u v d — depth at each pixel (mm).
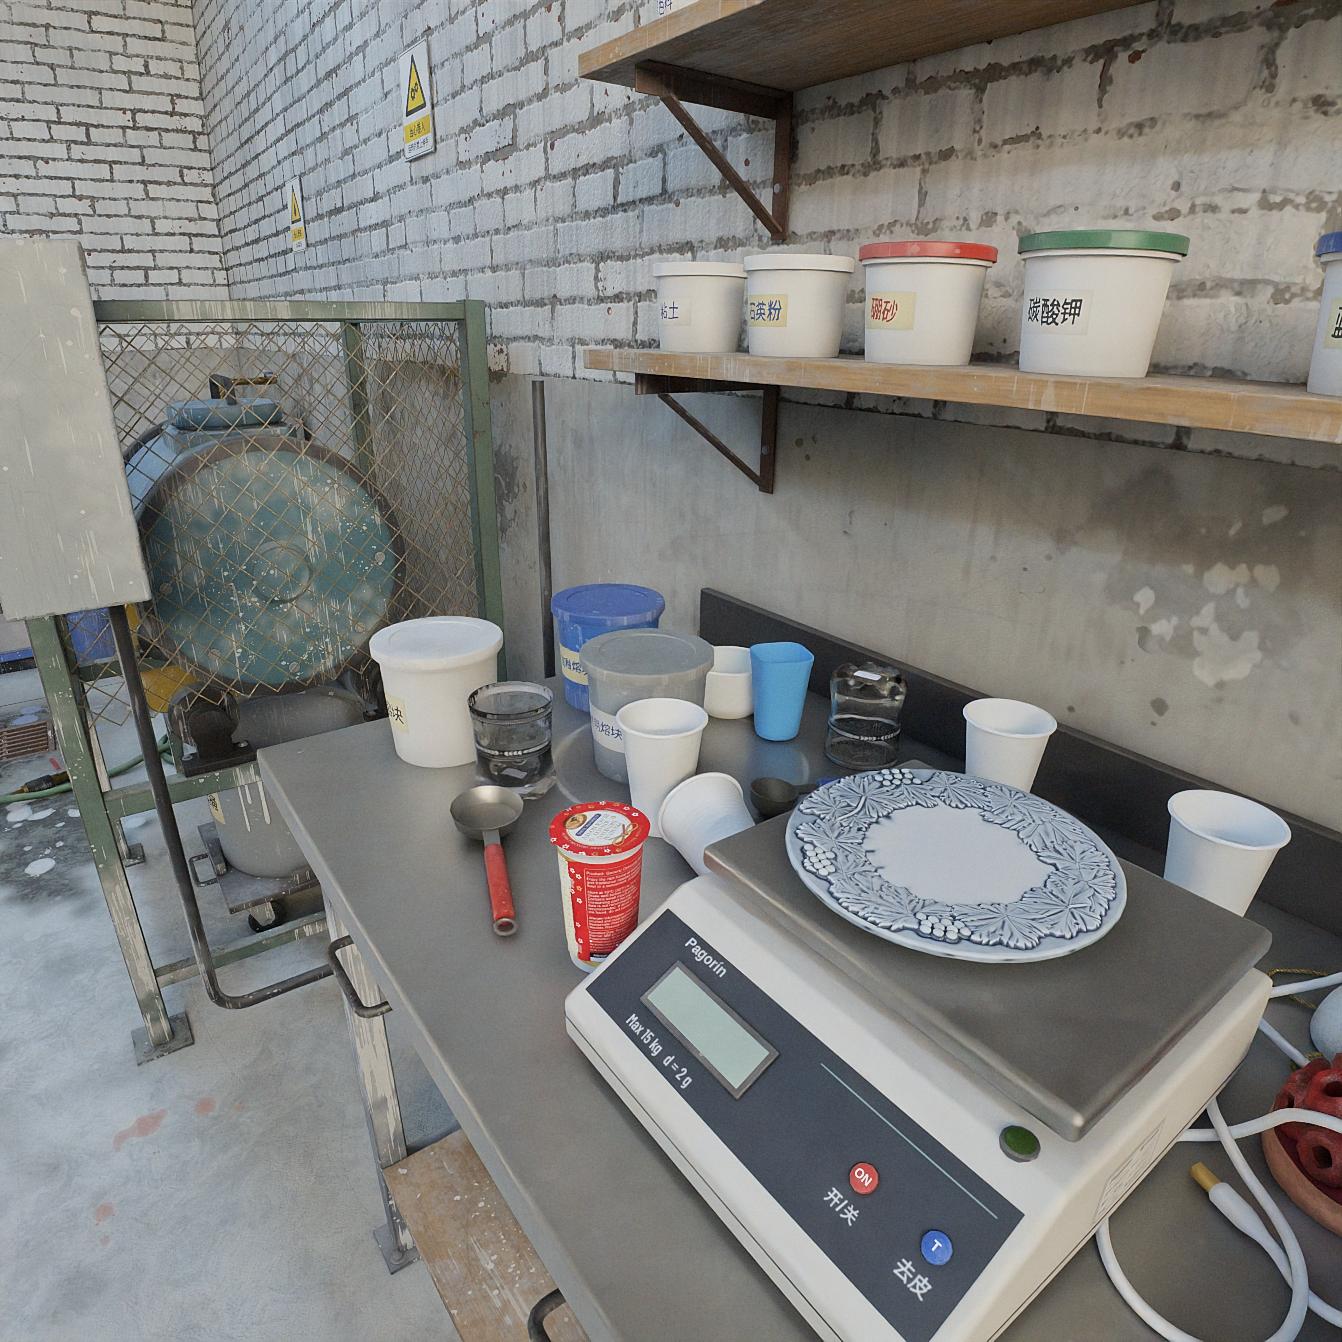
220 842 1935
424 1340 1129
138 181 3170
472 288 1674
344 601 1646
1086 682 808
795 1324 392
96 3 2913
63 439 950
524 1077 527
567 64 1263
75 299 915
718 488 1190
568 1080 525
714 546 1225
